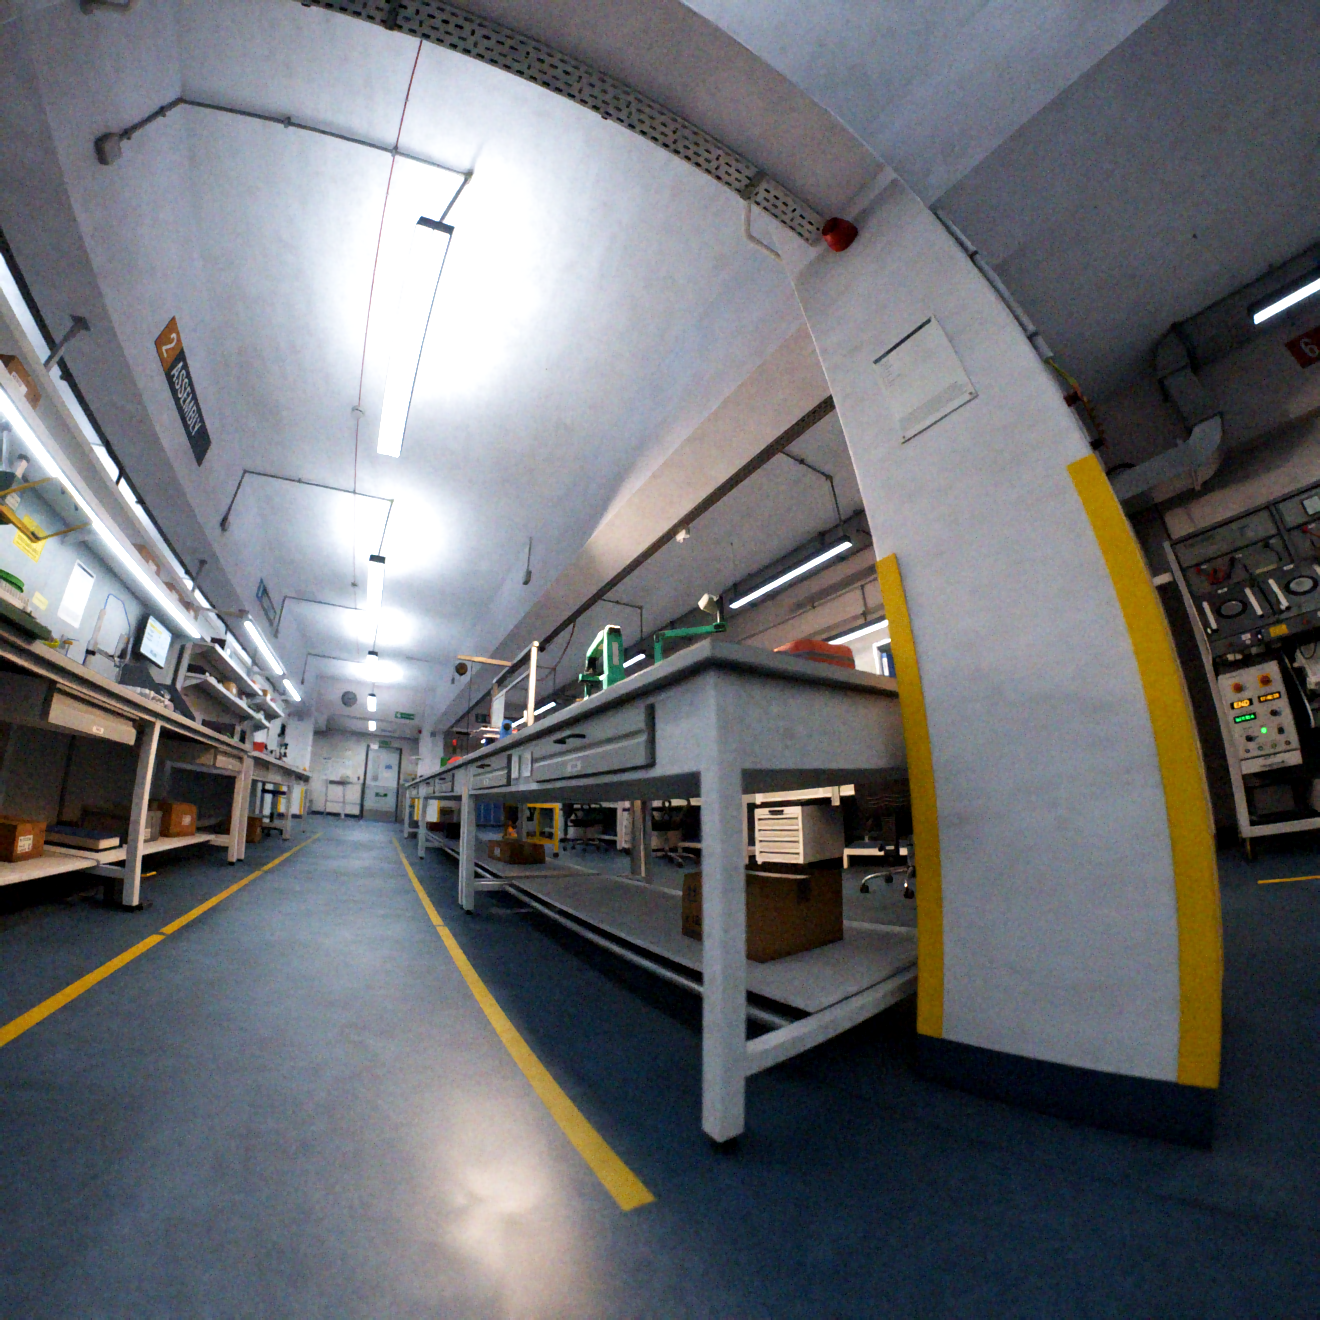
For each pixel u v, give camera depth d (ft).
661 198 5.666
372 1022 3.037
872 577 14.074
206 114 3.355
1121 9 1.430
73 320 3.698
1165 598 7.248
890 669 12.744
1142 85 1.792
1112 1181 0.950
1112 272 5.339
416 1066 2.501
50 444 3.255
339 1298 0.761
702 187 5.474
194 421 7.220
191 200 4.364
